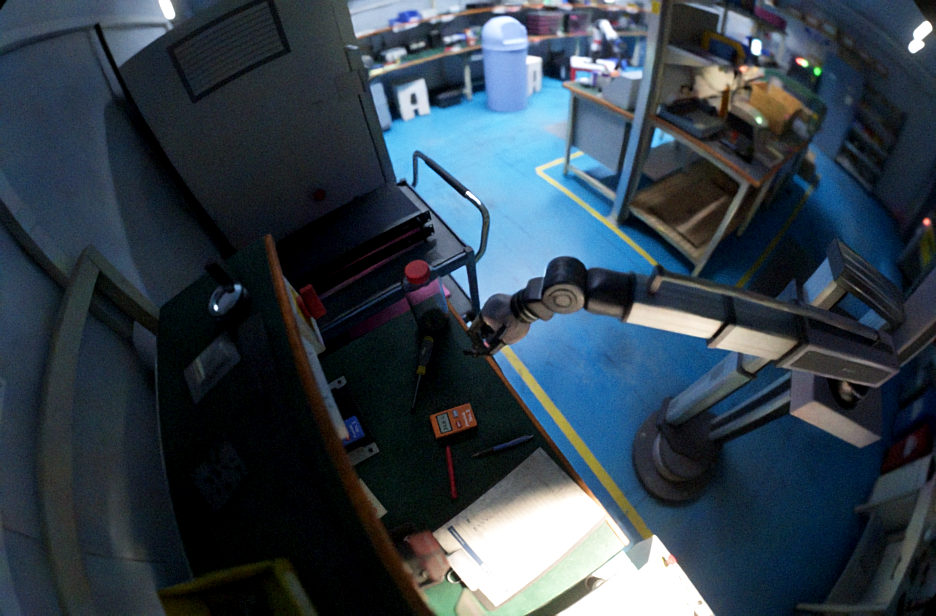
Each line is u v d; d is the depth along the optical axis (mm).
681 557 1053
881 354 286
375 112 1043
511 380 1660
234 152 856
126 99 539
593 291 467
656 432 1368
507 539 583
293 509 278
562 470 647
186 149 741
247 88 732
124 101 527
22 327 162
